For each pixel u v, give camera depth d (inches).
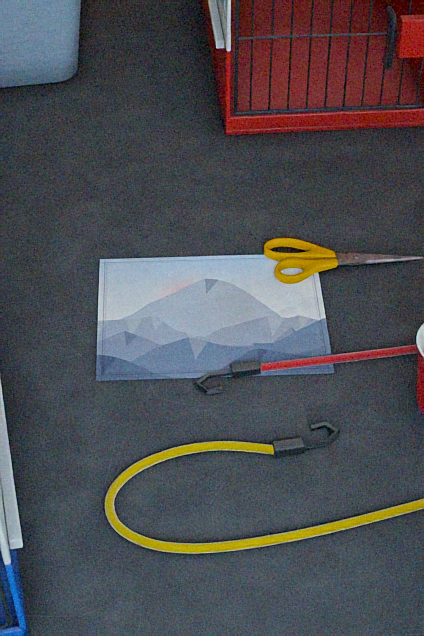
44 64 68.42
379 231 60.07
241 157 64.48
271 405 51.59
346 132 66.27
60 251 58.82
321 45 72.42
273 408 51.47
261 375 52.84
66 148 65.04
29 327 54.95
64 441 50.04
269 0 76.47
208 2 65.84
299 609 44.15
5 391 52.06
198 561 45.72
